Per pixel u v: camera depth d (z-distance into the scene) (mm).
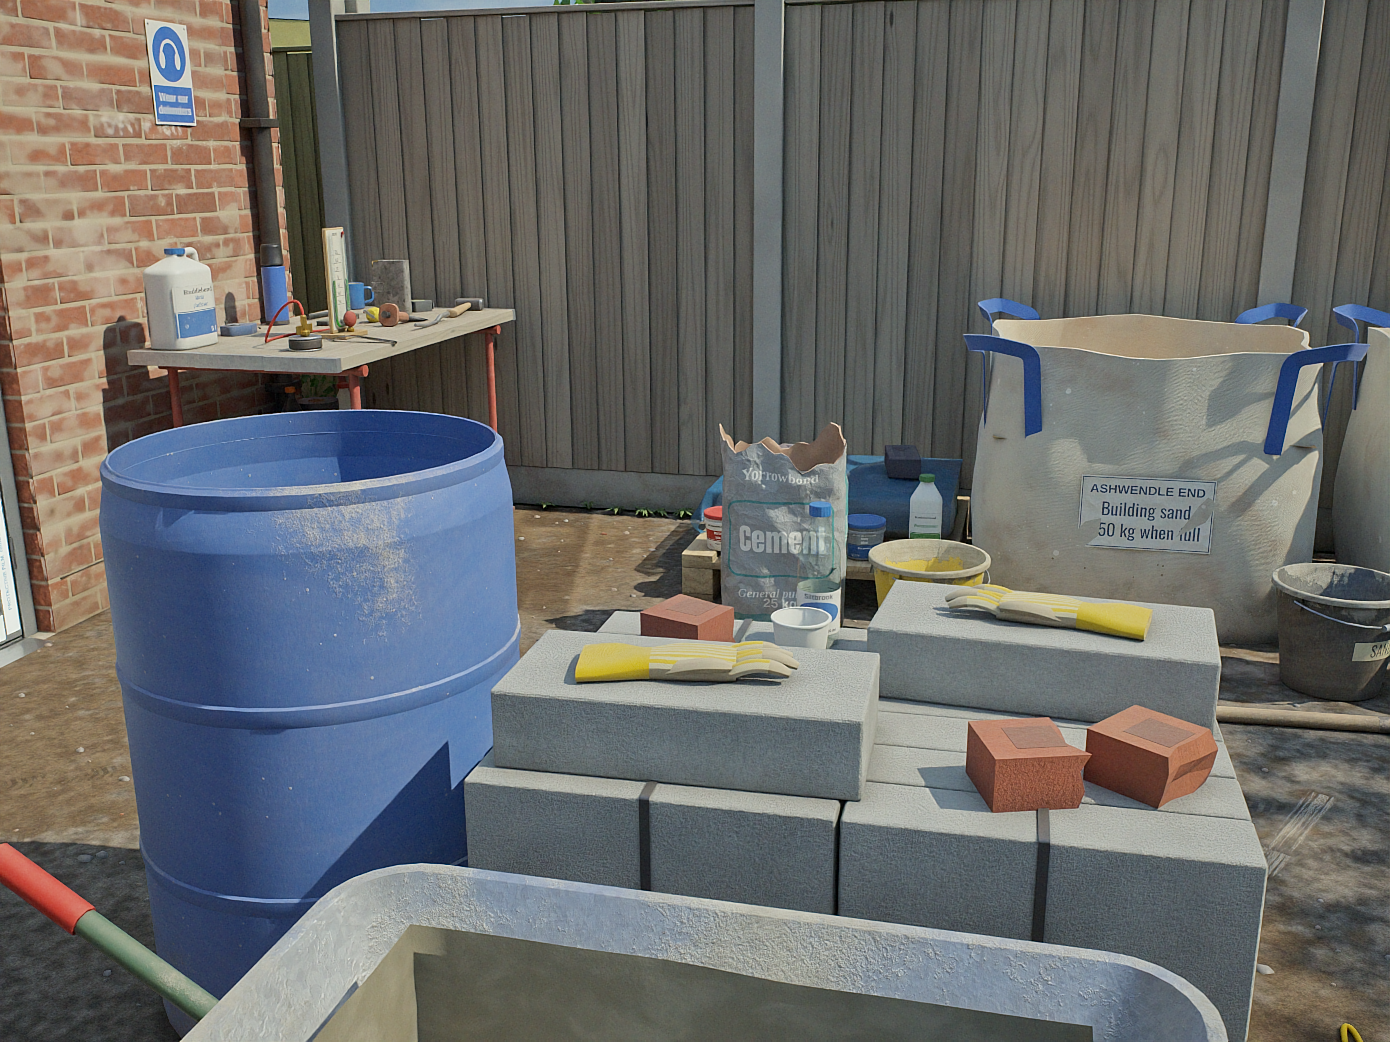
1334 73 3997
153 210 3988
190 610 1672
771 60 4381
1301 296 4184
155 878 1858
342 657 1694
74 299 3684
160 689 1733
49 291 3591
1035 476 3531
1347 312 4080
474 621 1818
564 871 1530
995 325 3964
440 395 5034
